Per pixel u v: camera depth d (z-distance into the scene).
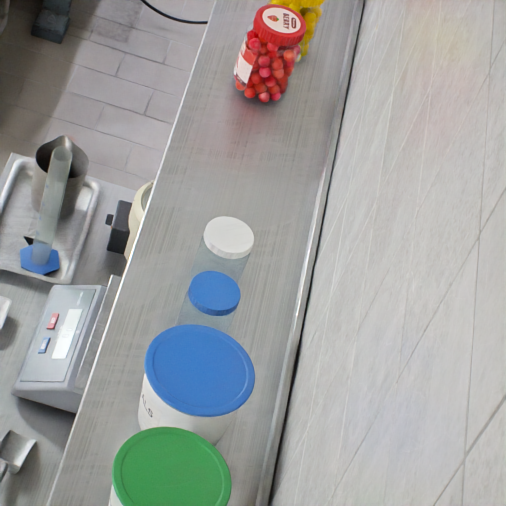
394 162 1.434
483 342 0.840
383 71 1.767
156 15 4.961
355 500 1.082
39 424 2.524
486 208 0.945
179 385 1.544
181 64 4.804
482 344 0.841
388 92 1.653
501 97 1.008
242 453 1.639
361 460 1.108
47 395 2.514
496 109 1.013
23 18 4.746
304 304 1.795
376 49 1.927
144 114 4.570
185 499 1.441
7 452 2.463
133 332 1.723
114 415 1.627
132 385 1.665
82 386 2.473
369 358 1.218
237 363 1.589
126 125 4.506
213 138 2.020
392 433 1.022
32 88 4.508
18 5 4.791
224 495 1.457
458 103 1.172
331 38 2.274
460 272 0.963
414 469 0.917
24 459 2.432
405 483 0.930
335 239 1.721
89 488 1.548
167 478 1.454
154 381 1.537
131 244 2.806
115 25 4.857
